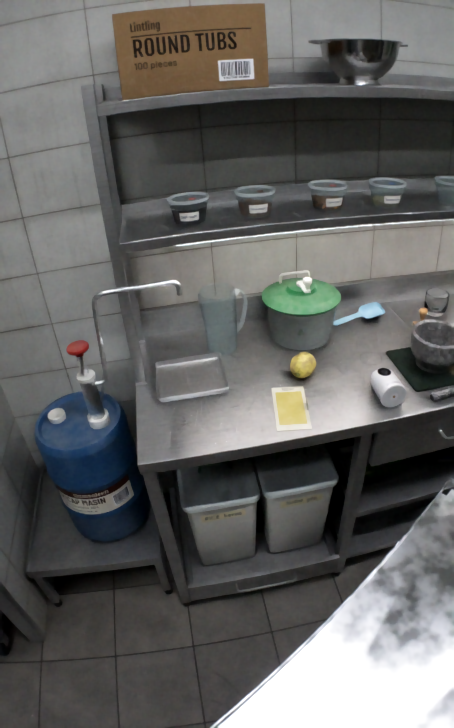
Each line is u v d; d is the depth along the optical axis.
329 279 1.680
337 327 1.621
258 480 1.653
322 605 1.636
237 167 1.400
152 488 1.245
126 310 1.282
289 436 1.191
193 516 1.463
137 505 1.610
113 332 1.654
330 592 1.680
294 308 1.411
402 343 1.509
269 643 1.526
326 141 1.392
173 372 1.459
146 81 0.970
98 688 1.397
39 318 1.571
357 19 1.178
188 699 1.362
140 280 1.561
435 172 1.501
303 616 1.606
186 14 0.897
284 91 1.020
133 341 1.341
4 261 1.432
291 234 1.558
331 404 1.282
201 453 1.163
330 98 1.313
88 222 1.417
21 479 1.735
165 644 1.545
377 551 1.812
